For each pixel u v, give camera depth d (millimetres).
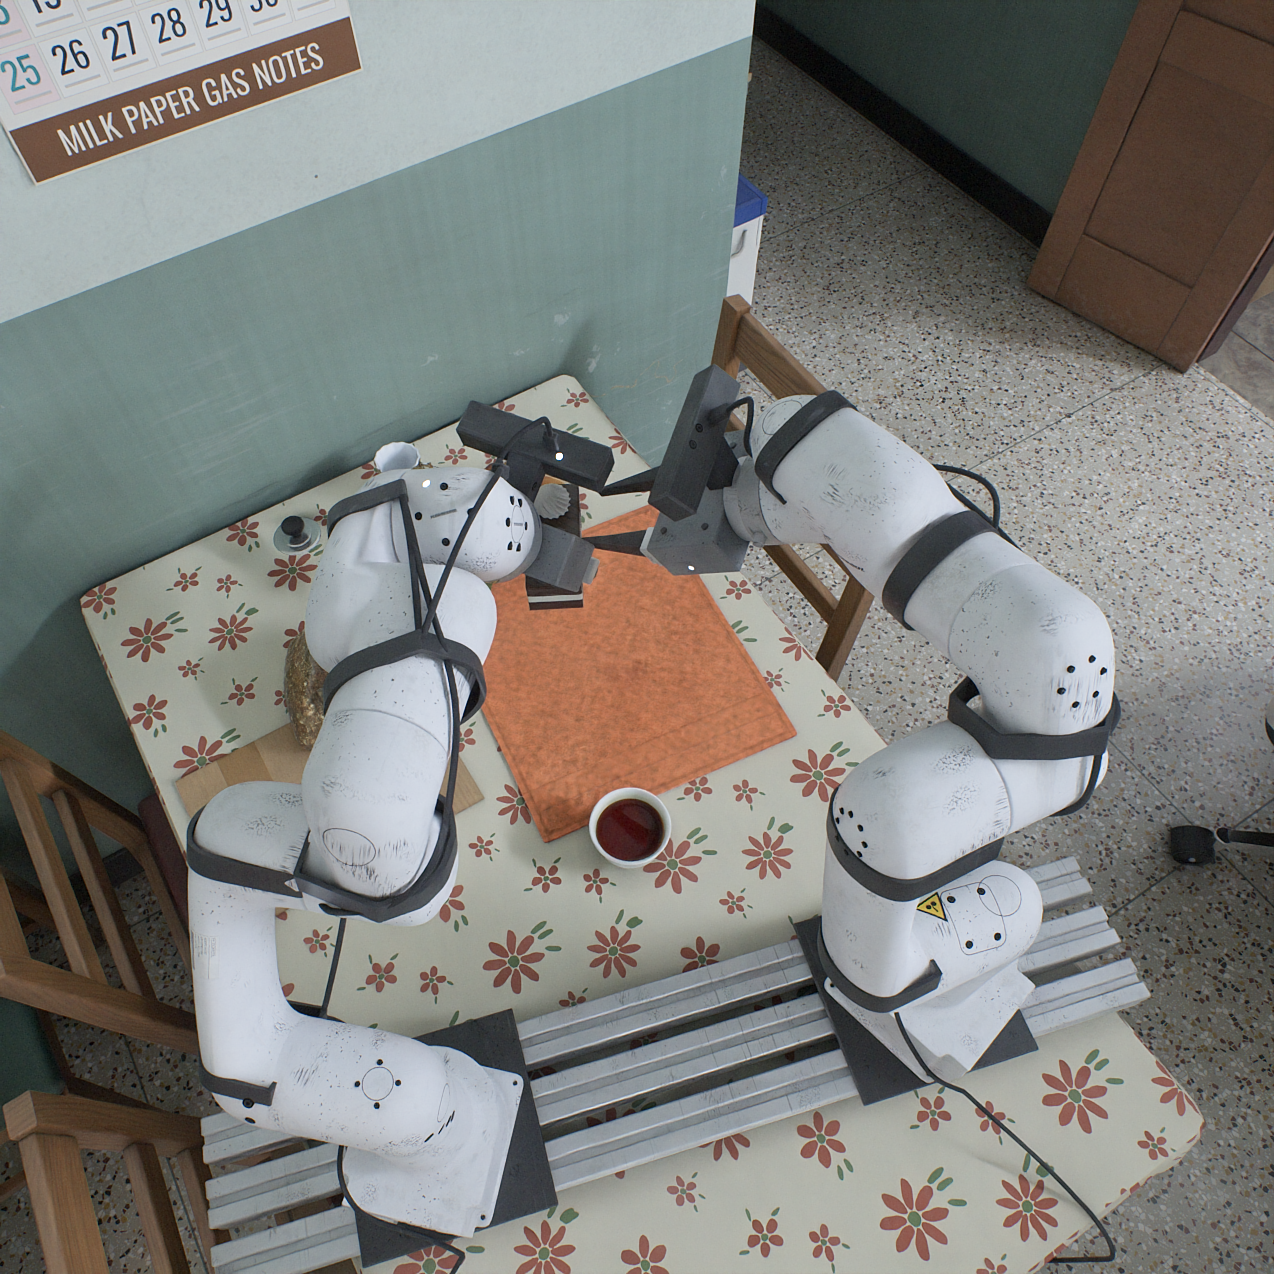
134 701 1264
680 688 1243
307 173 1109
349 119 1089
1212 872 1876
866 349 2603
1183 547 2253
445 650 624
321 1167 958
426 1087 725
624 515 1384
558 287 1424
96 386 1162
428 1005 1063
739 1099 971
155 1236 963
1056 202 2674
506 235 1311
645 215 1411
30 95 914
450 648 629
